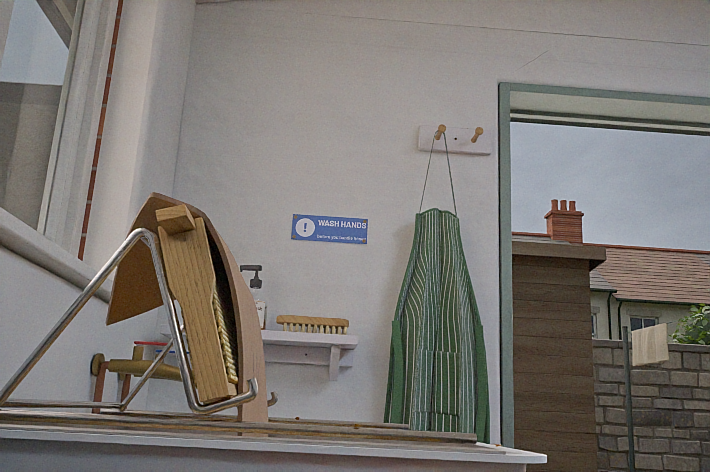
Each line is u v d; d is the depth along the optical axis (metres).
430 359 1.658
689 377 6.182
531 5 1.971
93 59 1.468
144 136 1.482
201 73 1.854
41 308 0.966
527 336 4.334
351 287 1.727
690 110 1.955
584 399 4.254
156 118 1.549
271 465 0.387
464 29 1.940
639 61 1.949
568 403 4.241
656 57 1.956
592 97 1.908
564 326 4.365
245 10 1.912
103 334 1.262
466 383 1.617
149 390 1.632
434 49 1.918
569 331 4.358
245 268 1.647
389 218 1.781
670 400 6.112
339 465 0.389
